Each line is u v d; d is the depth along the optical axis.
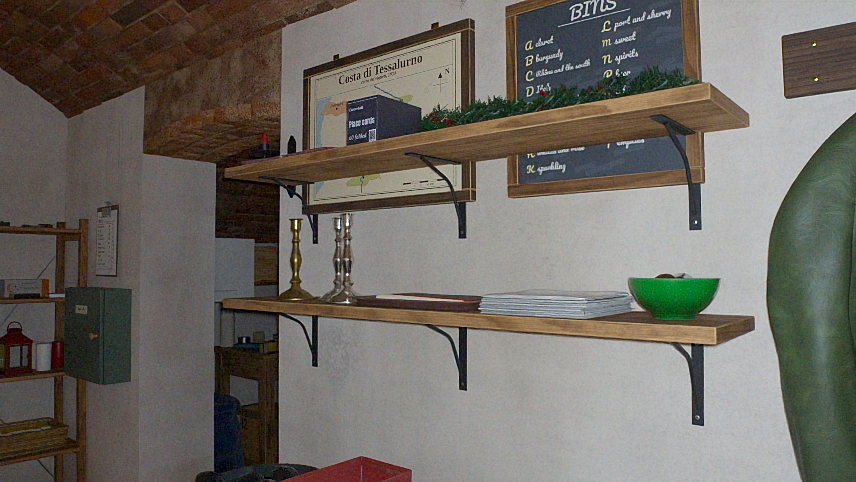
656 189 1.206
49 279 3.087
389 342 1.649
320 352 1.825
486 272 1.457
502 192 1.436
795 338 0.913
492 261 1.448
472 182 1.470
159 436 2.614
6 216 2.945
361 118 1.457
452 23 1.515
